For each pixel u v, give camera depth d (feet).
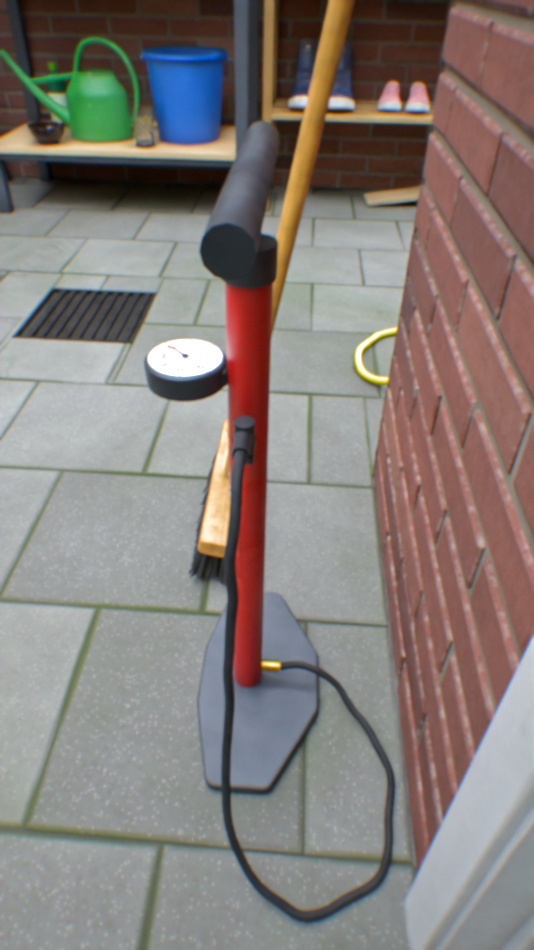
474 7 2.015
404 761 2.437
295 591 3.023
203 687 2.558
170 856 2.124
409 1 7.102
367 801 2.271
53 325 5.223
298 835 2.180
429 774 1.982
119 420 4.125
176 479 3.667
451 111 2.199
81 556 3.184
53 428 4.046
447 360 2.052
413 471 2.503
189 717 2.512
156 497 3.542
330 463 3.803
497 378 1.540
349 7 1.944
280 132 8.040
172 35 7.468
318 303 5.580
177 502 3.512
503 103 1.615
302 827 2.211
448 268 2.106
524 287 1.385
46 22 7.475
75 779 2.316
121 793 2.279
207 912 2.000
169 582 3.061
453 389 1.953
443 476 2.023
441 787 1.841
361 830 2.195
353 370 4.674
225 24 7.359
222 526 2.935
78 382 4.502
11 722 2.488
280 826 2.200
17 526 3.346
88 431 4.025
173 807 2.244
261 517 1.972
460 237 1.974
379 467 3.487
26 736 2.445
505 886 1.397
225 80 7.731
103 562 3.155
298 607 2.948
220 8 7.264
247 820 2.214
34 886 2.050
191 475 3.699
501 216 1.588
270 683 2.576
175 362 1.642
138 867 2.097
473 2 1.996
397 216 7.530
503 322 1.513
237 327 1.542
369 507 3.500
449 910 1.584
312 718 2.467
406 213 7.627
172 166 8.407
